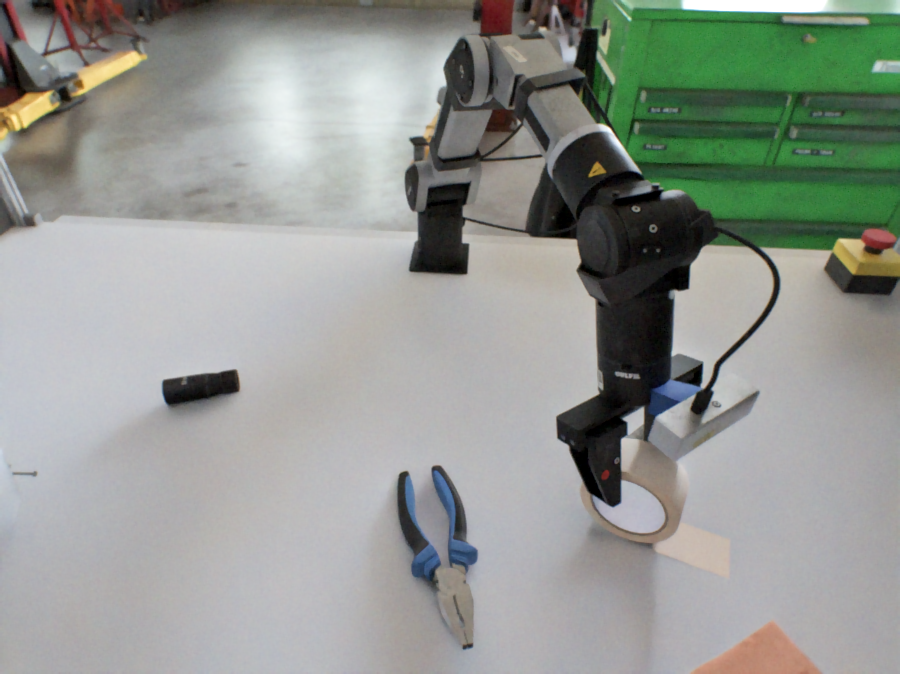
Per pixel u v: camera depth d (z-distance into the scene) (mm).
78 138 3538
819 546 542
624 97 1446
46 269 890
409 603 493
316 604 491
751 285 888
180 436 634
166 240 965
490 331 788
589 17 4611
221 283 868
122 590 499
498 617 485
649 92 1418
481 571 517
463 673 451
